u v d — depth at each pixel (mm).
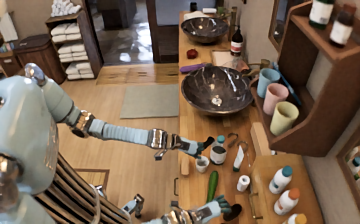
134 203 1413
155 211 1614
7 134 421
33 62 2485
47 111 632
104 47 3446
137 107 2414
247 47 1613
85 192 879
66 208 753
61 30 2310
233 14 1725
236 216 855
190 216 656
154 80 2762
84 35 2425
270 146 620
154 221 624
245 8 1576
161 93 2570
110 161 1940
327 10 496
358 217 487
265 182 775
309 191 734
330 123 553
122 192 1726
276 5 986
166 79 2782
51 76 2661
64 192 738
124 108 2400
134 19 4234
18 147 437
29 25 2465
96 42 2794
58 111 733
